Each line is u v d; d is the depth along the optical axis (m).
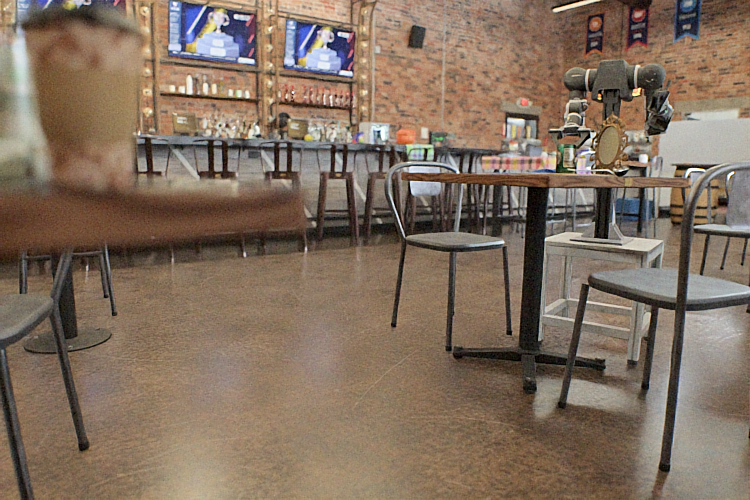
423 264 4.177
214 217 0.332
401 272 2.463
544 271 2.213
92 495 1.169
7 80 0.389
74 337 2.226
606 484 1.243
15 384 1.760
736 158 7.356
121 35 0.330
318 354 2.132
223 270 3.838
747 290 1.375
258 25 8.325
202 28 7.486
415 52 10.199
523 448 1.415
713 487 1.217
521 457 1.370
